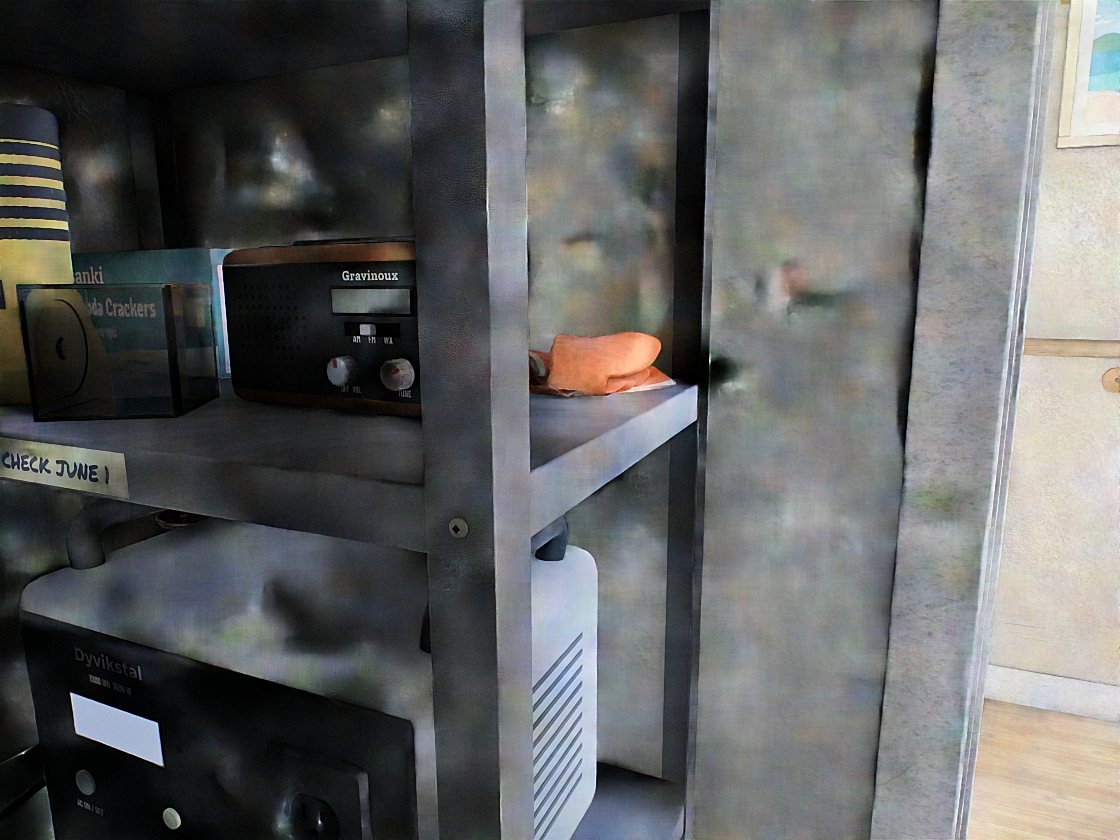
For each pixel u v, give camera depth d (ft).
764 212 1.825
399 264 1.278
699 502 1.898
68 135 2.332
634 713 2.213
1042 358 5.311
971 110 1.572
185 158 2.564
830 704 1.966
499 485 0.876
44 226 1.542
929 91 1.639
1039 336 5.295
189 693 1.431
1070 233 5.116
